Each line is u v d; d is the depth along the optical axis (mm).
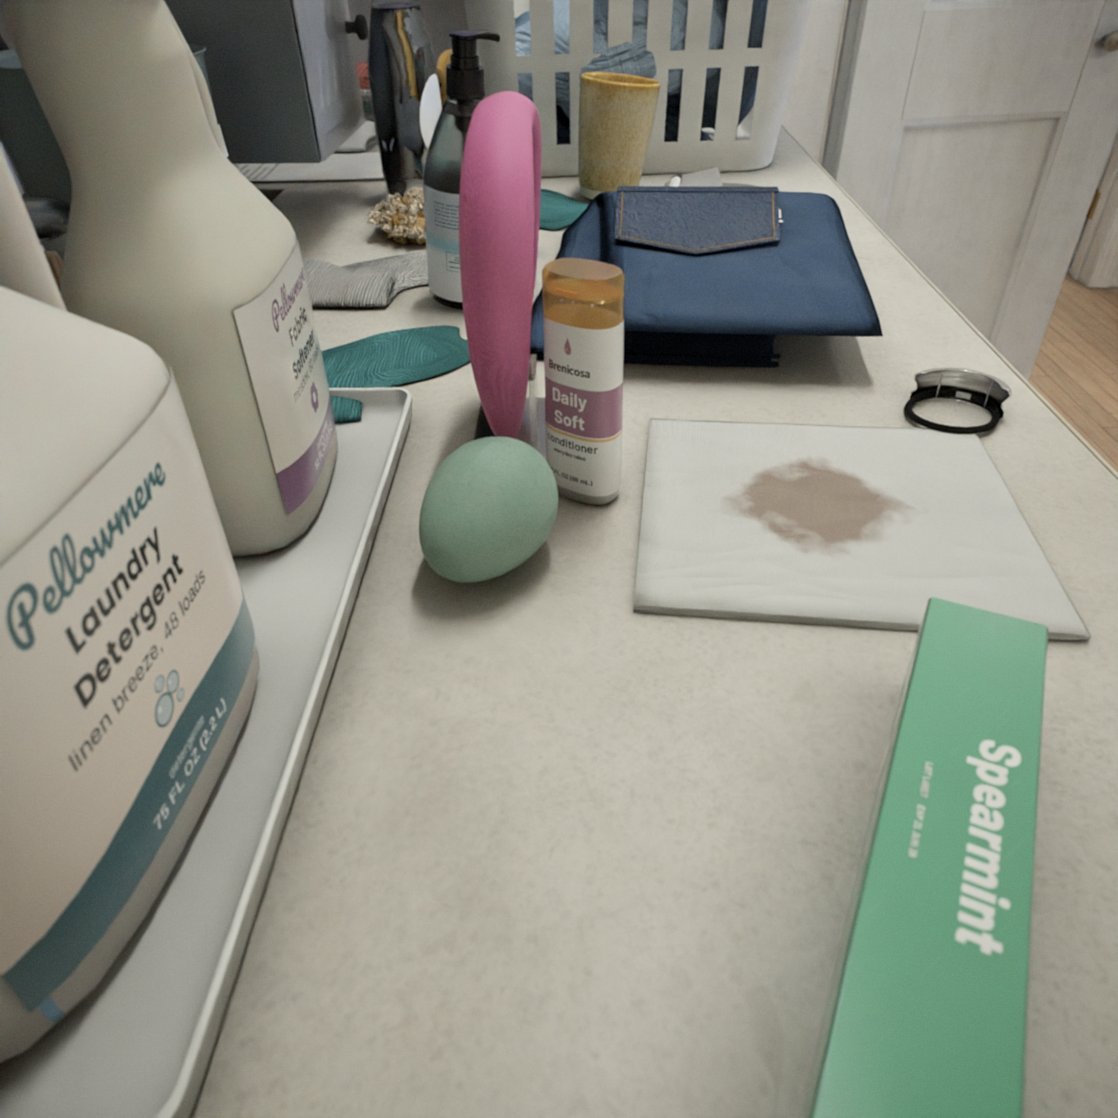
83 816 220
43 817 207
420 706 330
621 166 875
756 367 571
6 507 192
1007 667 276
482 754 310
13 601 191
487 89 954
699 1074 224
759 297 562
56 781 209
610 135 856
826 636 357
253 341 351
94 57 292
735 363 571
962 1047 185
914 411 516
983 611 298
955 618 295
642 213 687
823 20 1483
